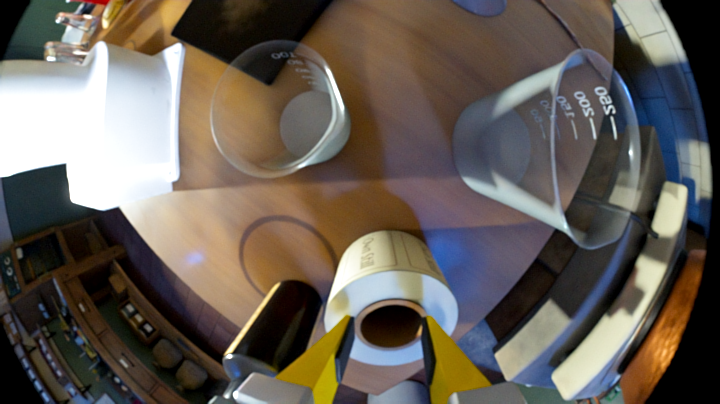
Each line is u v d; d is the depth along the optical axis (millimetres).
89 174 92
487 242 141
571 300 126
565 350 118
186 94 150
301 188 151
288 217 156
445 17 117
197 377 1151
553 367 123
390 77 131
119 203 109
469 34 117
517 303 200
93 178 92
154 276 1389
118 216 1354
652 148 67
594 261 120
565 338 116
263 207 157
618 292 98
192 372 1155
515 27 108
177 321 1462
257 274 169
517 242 138
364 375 179
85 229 1257
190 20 126
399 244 125
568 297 131
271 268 166
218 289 180
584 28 88
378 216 148
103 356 551
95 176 91
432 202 142
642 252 73
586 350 89
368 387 183
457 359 52
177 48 138
